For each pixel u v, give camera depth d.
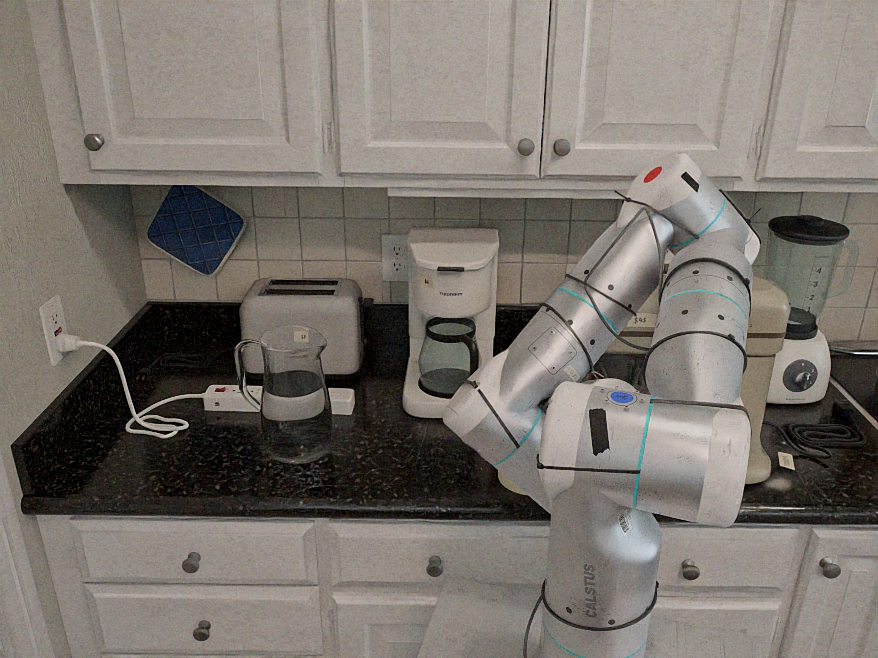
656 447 0.743
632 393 0.799
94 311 1.542
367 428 1.490
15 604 1.241
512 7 1.258
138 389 1.626
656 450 0.743
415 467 1.369
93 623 1.412
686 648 1.025
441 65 1.292
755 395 1.317
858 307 1.811
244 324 1.612
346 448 1.424
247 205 1.722
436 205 1.718
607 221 1.732
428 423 1.509
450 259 1.418
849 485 1.331
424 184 1.394
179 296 1.813
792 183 1.388
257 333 1.616
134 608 1.385
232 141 1.350
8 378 1.238
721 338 0.840
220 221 1.697
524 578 1.349
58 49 1.305
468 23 1.265
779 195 1.702
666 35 1.270
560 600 0.854
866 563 1.335
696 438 0.737
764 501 1.287
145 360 1.753
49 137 1.358
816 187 1.390
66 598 1.403
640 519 0.827
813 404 1.592
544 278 1.786
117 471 1.350
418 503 1.279
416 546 1.322
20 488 1.277
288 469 1.360
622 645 0.848
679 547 1.318
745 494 1.304
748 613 1.377
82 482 1.319
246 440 1.446
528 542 1.317
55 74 1.322
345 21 1.265
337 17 1.262
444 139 1.348
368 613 1.385
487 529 1.316
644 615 0.842
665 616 1.382
